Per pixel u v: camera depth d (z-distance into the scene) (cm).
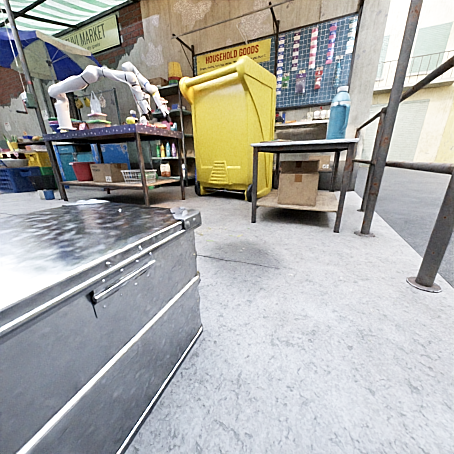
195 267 48.9
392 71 837.6
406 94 109.7
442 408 38.1
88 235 32.7
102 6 327.4
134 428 35.1
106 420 29.4
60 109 178.5
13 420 19.3
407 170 664.4
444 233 65.9
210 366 46.6
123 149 343.2
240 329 56.6
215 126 215.3
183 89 209.1
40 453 21.1
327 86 253.3
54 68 374.7
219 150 221.3
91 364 26.2
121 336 30.2
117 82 387.1
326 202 149.4
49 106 489.3
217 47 296.3
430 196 236.4
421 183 348.2
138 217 42.5
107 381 27.9
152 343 37.1
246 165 204.3
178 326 44.7
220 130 213.1
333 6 232.9
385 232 126.7
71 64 368.9
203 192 259.8
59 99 180.9
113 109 411.1
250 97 186.2
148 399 37.9
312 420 36.7
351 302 66.3
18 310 17.9
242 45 277.5
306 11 243.8
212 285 76.5
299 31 247.9
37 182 322.0
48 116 488.5
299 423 36.3
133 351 31.9
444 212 65.0
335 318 59.8
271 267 88.5
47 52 343.6
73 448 25.2
